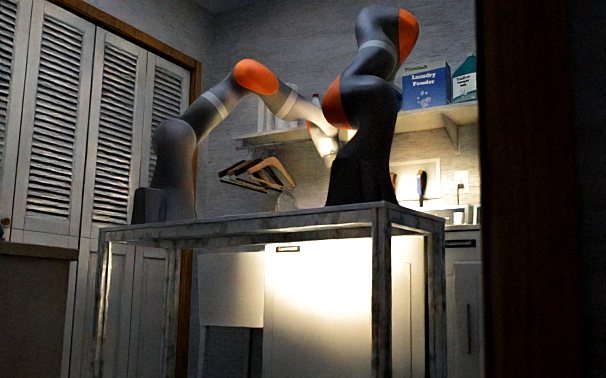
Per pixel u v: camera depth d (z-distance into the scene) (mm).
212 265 3005
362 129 1909
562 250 426
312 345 2420
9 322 1275
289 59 3650
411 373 2208
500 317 440
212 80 3930
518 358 430
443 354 1889
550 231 432
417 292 2243
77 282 2979
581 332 413
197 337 3662
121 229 2352
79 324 2972
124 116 3329
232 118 3801
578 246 423
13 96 2751
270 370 2503
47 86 2911
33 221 2795
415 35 2214
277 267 2555
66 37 3034
